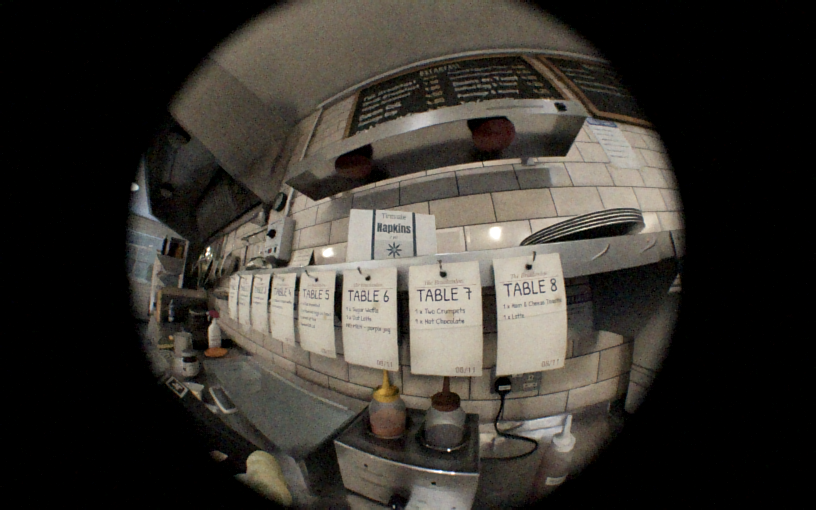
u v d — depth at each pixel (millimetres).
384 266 216
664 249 88
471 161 451
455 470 136
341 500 129
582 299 337
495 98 548
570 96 437
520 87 519
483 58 632
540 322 135
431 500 119
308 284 239
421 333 172
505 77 558
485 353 404
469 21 465
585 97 388
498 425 319
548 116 293
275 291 265
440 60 711
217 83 377
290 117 1077
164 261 1118
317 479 166
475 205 501
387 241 317
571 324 335
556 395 298
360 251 303
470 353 152
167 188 831
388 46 659
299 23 402
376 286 201
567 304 352
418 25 525
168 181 774
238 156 632
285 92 843
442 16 458
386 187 625
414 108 674
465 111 314
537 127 337
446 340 162
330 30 501
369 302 199
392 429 233
